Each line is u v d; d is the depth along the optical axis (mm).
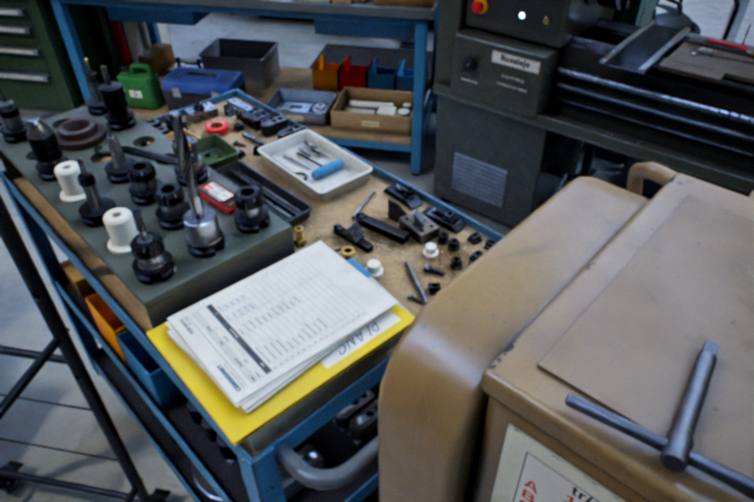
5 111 1262
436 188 2900
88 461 1859
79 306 1532
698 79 2006
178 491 1781
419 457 622
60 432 1939
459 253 1182
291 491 1118
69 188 1111
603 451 459
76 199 1121
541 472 531
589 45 2179
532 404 492
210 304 951
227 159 1405
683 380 501
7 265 2583
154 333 923
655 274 605
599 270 616
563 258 662
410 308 1065
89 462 1856
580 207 737
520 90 2295
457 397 562
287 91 3311
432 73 3541
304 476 800
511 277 638
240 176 1367
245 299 961
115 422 1968
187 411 1284
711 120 2046
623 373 507
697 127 2087
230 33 4768
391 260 1168
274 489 883
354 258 1138
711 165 2093
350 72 3370
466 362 567
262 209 1062
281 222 1074
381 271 1128
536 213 729
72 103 3237
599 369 511
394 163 3223
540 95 2264
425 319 602
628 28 2311
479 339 575
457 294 618
